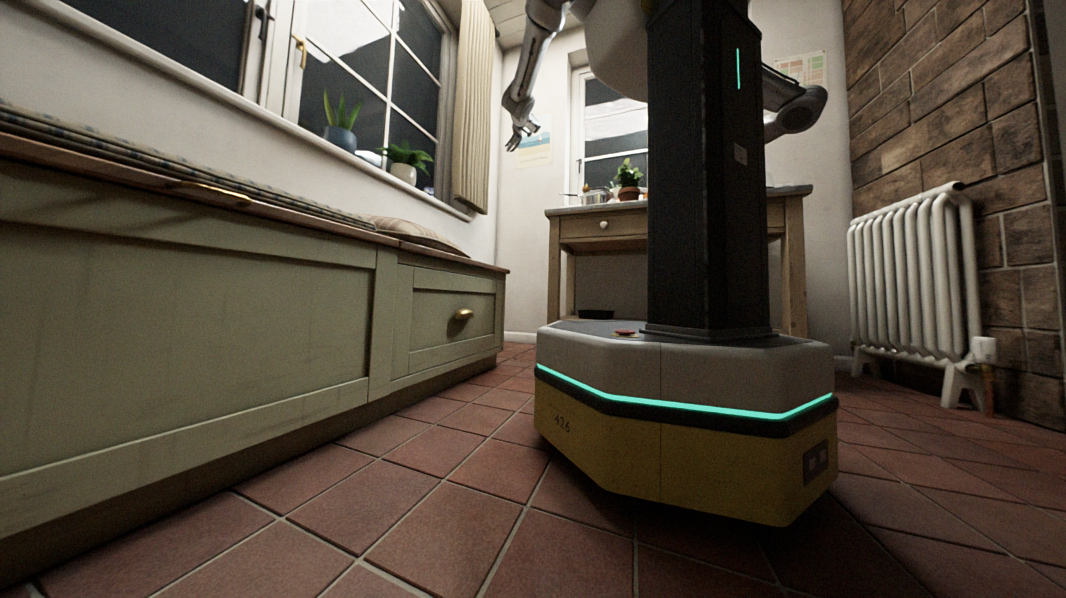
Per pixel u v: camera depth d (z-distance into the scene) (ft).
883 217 3.679
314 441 1.780
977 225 2.860
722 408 1.195
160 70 1.986
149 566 0.977
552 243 4.614
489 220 6.640
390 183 3.925
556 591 0.945
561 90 6.589
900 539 1.184
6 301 0.833
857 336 4.049
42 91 1.575
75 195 0.928
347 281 1.871
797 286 3.411
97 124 1.749
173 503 1.222
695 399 1.214
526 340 6.408
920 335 3.140
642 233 4.128
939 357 2.968
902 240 3.363
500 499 1.378
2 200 0.815
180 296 1.172
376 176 3.709
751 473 1.135
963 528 1.247
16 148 0.812
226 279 1.308
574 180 6.811
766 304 1.731
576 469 1.644
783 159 4.927
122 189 1.018
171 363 1.149
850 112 4.578
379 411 2.242
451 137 5.977
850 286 4.139
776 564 1.063
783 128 2.673
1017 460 1.843
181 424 1.175
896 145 3.743
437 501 1.353
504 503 1.352
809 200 4.754
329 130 3.258
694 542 1.156
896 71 3.754
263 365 1.443
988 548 1.140
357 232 1.863
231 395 1.325
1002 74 2.630
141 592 0.890
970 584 0.987
